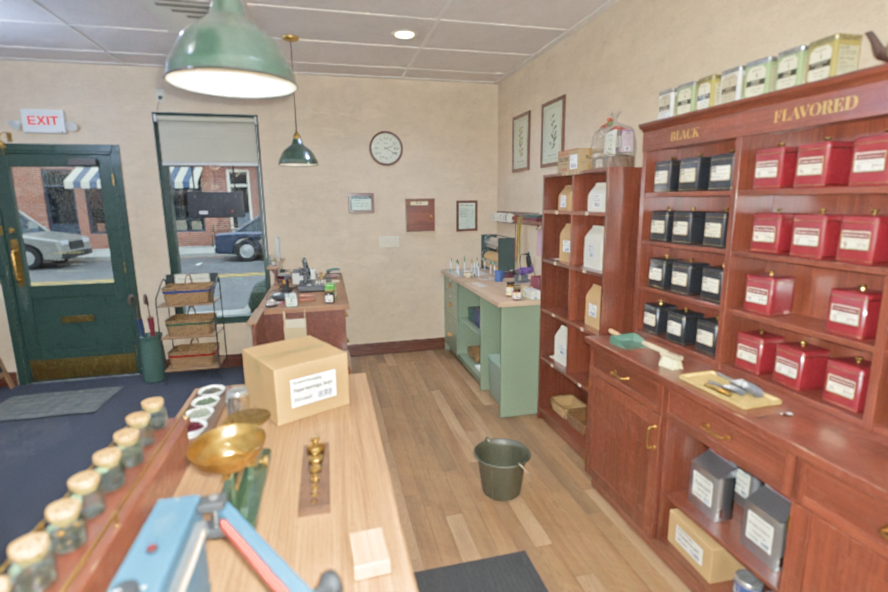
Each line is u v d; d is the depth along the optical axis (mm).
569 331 3092
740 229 1963
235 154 4519
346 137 4704
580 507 2555
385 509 1113
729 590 1856
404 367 4745
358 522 1069
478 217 5173
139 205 4373
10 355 4334
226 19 1077
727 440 1714
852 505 1307
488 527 2407
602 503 2587
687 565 1985
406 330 5199
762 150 1823
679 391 1889
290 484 1216
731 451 1693
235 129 4486
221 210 4607
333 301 3391
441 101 4864
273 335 3276
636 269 2580
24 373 4374
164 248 4485
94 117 4172
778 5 1924
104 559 802
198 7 2953
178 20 3139
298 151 3540
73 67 4073
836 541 1348
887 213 1579
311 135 4623
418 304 5181
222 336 4748
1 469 2988
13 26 3239
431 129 4889
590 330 2836
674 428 2061
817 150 1627
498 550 2248
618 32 2951
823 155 1608
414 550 2254
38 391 4237
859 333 1533
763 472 1569
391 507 1120
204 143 4440
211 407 1656
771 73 1803
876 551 1248
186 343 4678
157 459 1096
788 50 1715
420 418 3625
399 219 4970
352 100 4658
